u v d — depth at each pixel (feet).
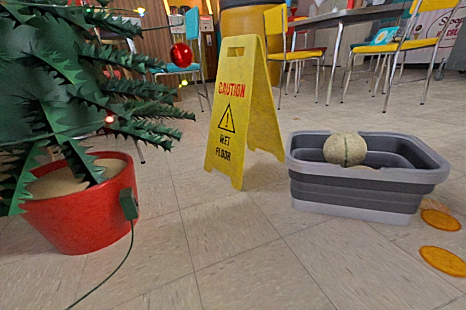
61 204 2.020
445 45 10.555
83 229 2.240
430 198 2.886
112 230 2.439
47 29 1.699
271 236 2.437
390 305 1.811
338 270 2.061
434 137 4.447
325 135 3.121
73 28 1.916
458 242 2.310
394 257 2.167
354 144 2.672
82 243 2.335
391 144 2.934
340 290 1.908
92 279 2.162
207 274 2.090
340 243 2.318
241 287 1.963
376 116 5.805
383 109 5.982
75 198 2.043
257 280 2.008
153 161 4.303
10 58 1.577
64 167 2.745
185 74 12.905
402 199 2.303
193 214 2.840
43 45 1.671
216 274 2.084
